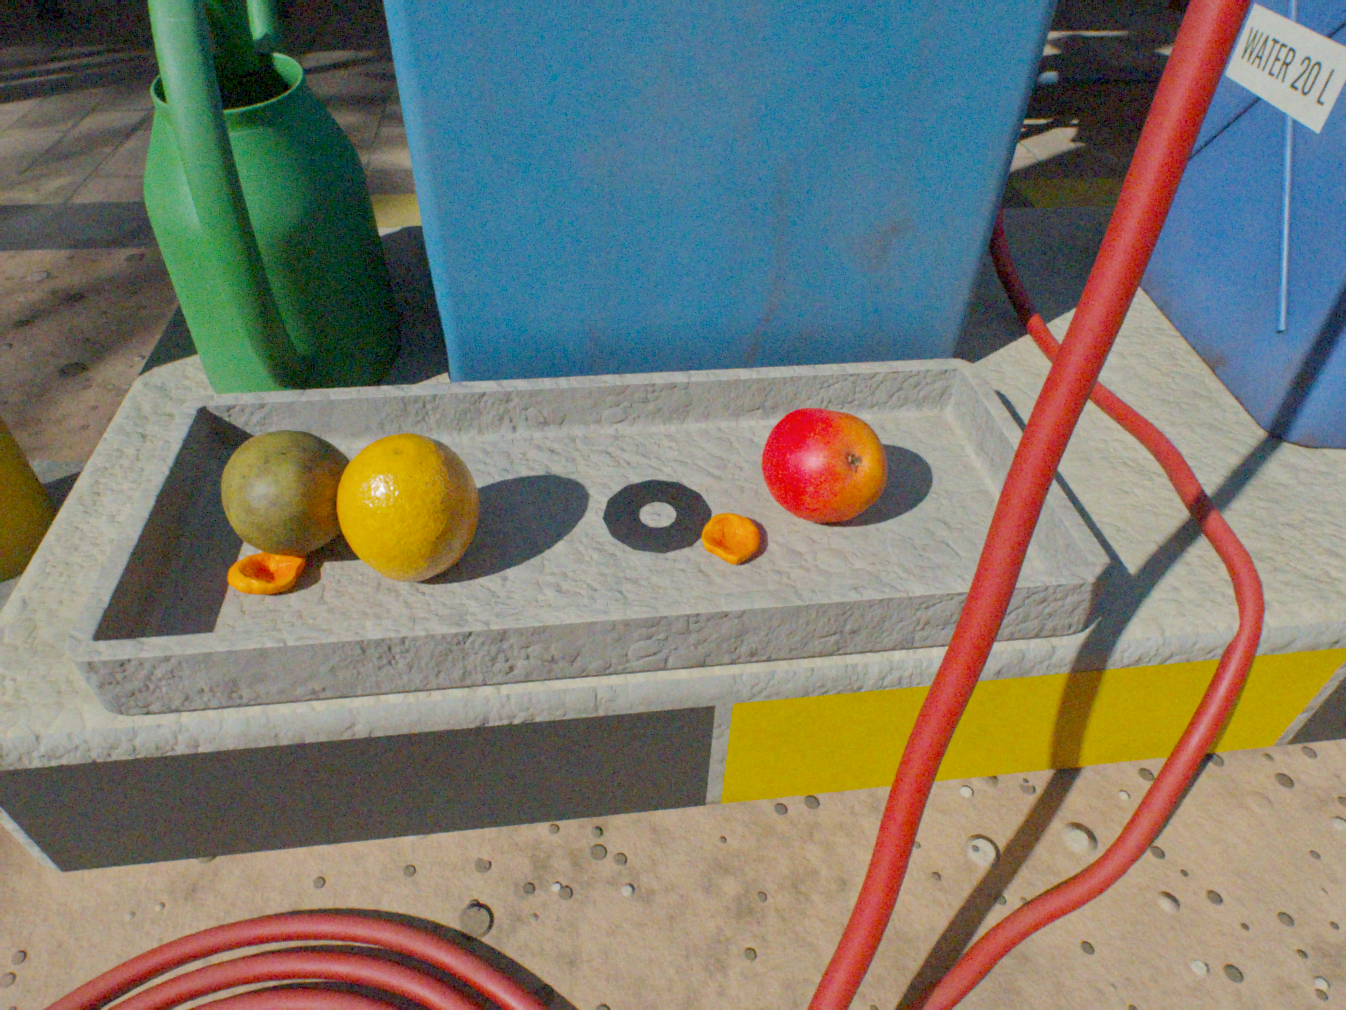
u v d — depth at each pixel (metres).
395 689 0.460
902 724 0.535
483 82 0.516
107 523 0.557
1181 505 0.597
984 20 0.528
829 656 0.497
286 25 1.964
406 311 0.761
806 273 0.626
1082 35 2.079
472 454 0.599
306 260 0.576
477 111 0.526
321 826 0.529
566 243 0.588
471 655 0.450
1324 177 0.600
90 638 0.427
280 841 0.534
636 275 0.610
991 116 0.567
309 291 0.587
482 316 0.616
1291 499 0.605
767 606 0.454
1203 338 0.729
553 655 0.458
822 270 0.626
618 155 0.554
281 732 0.466
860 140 0.567
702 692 0.491
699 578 0.519
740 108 0.544
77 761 0.459
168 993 0.480
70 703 0.457
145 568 0.484
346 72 1.726
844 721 0.525
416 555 0.469
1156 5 2.326
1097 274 0.271
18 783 0.464
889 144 0.571
